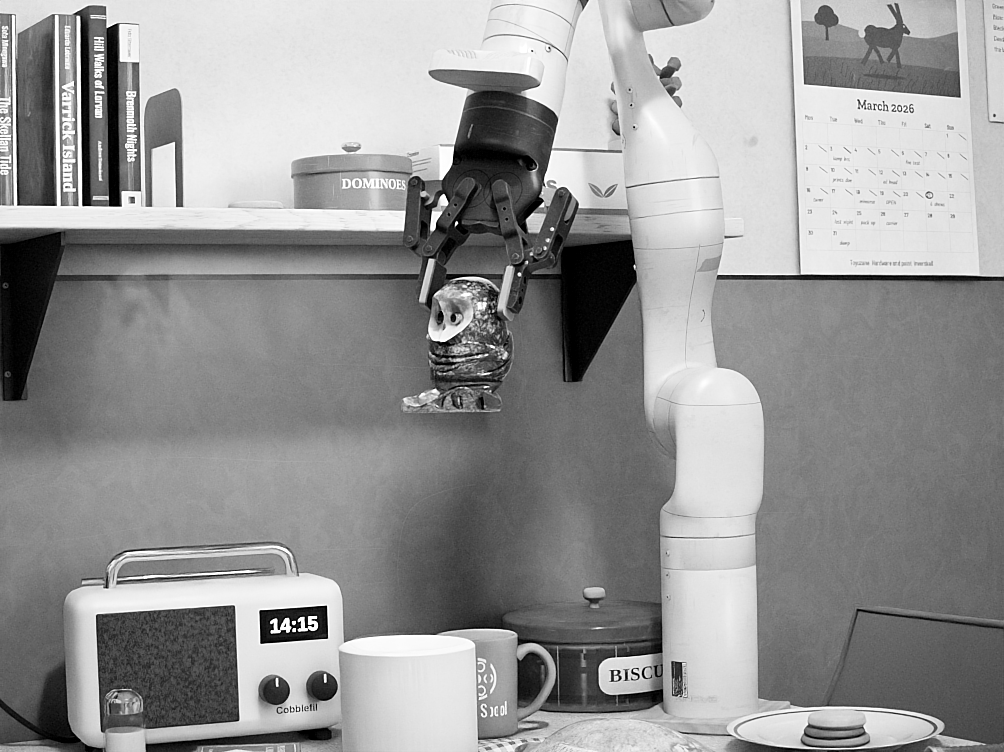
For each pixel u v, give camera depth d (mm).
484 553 2095
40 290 1740
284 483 1972
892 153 2397
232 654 1763
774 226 2306
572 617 1954
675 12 1806
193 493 1920
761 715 1775
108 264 1875
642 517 2203
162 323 1904
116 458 1878
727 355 2268
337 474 2004
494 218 1469
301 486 1982
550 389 2140
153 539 1898
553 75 1484
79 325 1859
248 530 1951
